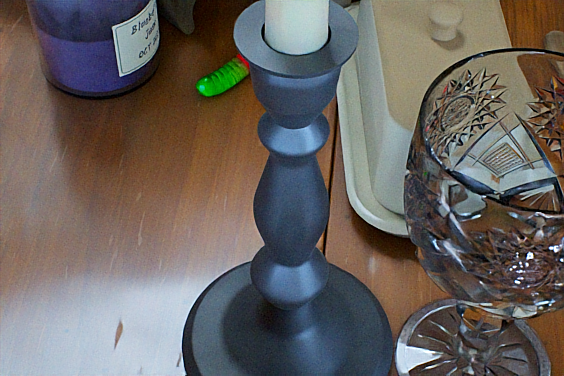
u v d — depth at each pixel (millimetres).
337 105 594
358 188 535
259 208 399
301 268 425
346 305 483
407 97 504
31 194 542
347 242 525
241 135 575
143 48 577
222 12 647
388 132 503
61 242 522
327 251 521
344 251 522
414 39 533
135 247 520
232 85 598
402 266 516
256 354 457
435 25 528
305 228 397
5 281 505
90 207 537
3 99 589
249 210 538
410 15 546
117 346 481
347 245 524
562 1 661
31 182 548
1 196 541
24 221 530
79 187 546
